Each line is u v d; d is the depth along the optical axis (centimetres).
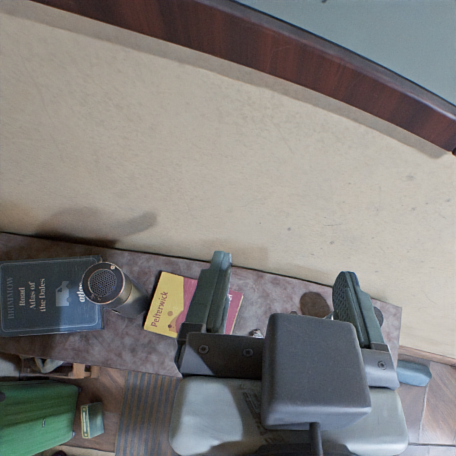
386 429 8.5
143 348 57.7
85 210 42.0
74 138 25.9
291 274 67.7
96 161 29.8
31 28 15.4
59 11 14.4
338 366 6.8
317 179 30.8
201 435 7.0
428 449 172.9
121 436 126.9
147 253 61.2
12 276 48.1
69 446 120.4
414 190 29.5
